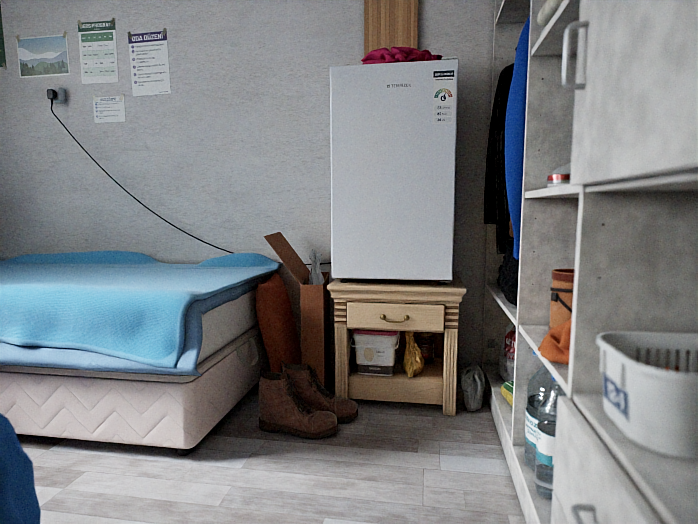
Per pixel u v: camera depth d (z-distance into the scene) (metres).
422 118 1.715
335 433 1.711
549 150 1.292
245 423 1.794
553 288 1.218
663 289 0.811
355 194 1.793
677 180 0.512
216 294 1.636
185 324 1.430
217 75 2.242
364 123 1.753
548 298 1.343
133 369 1.421
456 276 2.078
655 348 0.802
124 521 1.232
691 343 0.794
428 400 1.895
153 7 2.253
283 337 1.949
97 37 2.320
